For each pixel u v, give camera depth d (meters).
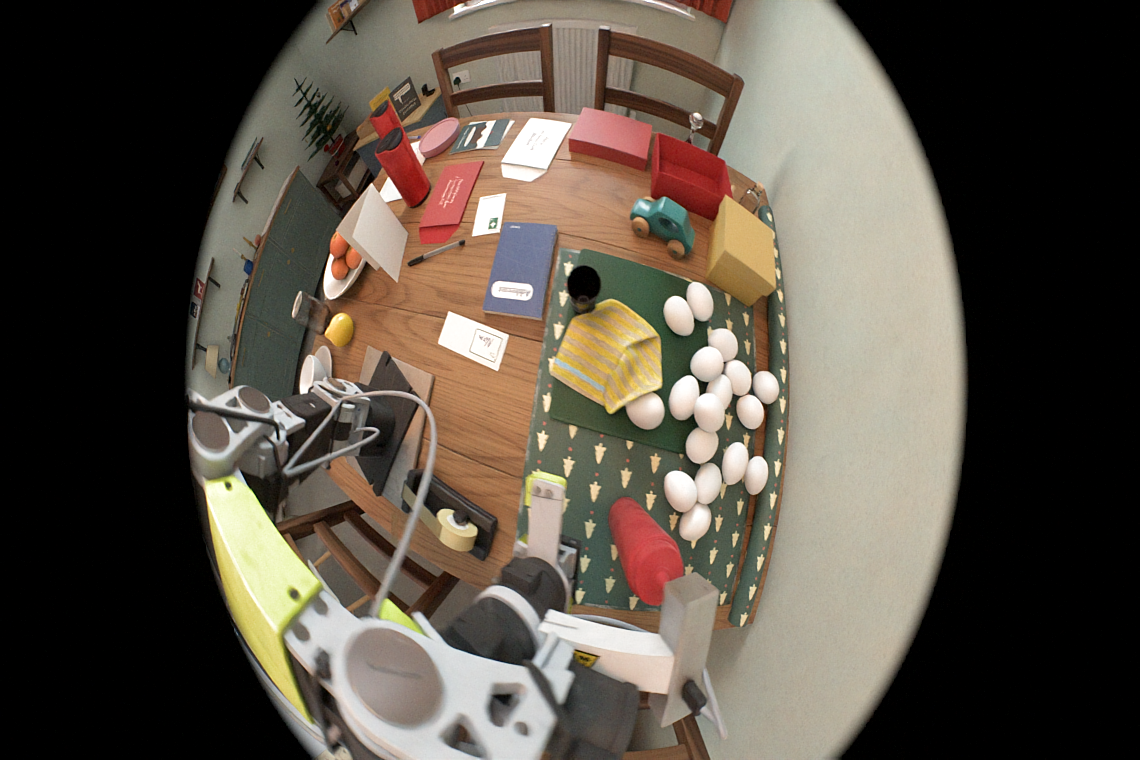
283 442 0.081
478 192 0.431
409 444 0.342
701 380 0.345
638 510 0.265
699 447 0.308
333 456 0.129
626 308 0.364
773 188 0.427
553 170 0.436
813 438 0.291
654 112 0.505
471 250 0.407
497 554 0.327
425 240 0.415
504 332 0.382
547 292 0.381
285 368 0.947
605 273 0.391
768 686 0.184
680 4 0.505
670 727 0.369
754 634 0.287
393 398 0.345
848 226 0.193
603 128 0.423
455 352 0.376
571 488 0.343
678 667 0.087
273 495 0.061
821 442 0.268
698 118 0.348
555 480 0.198
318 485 1.026
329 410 0.179
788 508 0.320
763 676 0.209
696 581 0.109
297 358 1.079
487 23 0.690
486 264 0.401
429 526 0.332
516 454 0.351
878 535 0.099
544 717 0.054
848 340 0.220
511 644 0.101
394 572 0.079
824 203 0.248
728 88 0.354
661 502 0.338
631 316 0.368
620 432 0.352
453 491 0.332
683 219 0.345
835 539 0.185
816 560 0.212
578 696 0.081
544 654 0.100
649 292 0.386
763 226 0.326
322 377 0.343
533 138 0.450
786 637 0.207
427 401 0.357
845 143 0.138
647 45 0.347
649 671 0.094
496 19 0.676
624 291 0.386
